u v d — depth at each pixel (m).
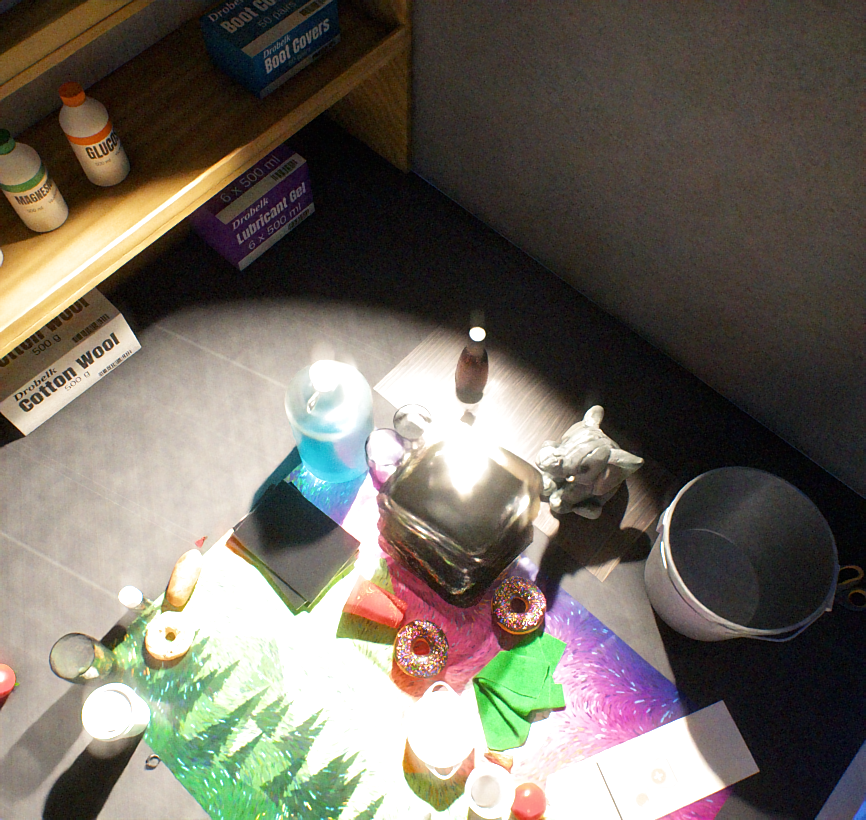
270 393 1.742
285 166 1.789
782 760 1.437
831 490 1.652
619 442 1.695
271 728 1.456
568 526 1.617
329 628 1.531
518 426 1.710
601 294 1.802
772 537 1.494
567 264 1.815
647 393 1.745
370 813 1.399
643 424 1.714
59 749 1.441
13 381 1.595
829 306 1.369
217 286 1.858
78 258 1.416
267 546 1.574
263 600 1.553
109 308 1.667
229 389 1.746
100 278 1.410
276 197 1.797
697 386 1.752
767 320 1.494
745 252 1.418
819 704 1.477
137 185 1.485
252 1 1.548
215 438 1.697
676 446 1.693
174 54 1.627
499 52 1.508
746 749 1.442
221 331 1.807
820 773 1.428
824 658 1.512
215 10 1.537
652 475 1.664
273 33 1.512
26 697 1.478
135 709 1.348
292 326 1.813
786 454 1.686
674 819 1.396
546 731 1.455
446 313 1.829
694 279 1.557
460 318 1.823
